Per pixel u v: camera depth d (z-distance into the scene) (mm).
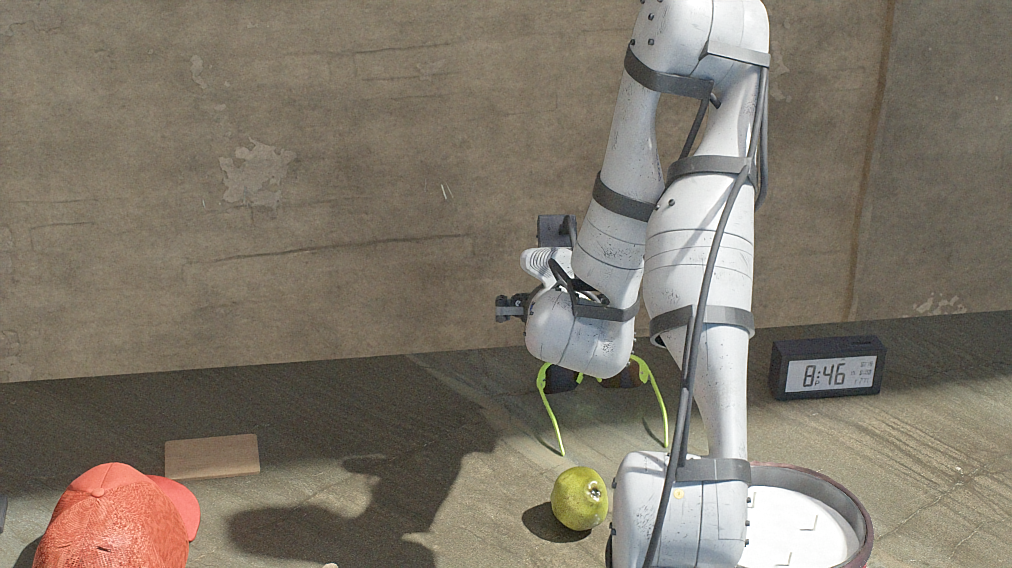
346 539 1659
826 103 2225
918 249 2489
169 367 2162
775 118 2211
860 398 1944
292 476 1760
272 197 2074
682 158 1286
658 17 1299
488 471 1780
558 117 2127
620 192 1368
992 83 2371
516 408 1902
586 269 1405
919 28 2290
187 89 1974
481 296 2232
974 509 1739
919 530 1701
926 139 2388
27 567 1601
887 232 2454
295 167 2062
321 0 1957
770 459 1817
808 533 1484
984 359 2039
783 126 2221
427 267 2188
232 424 1852
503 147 2129
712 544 1183
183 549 1600
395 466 1784
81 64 1923
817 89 2210
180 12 1919
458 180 2134
